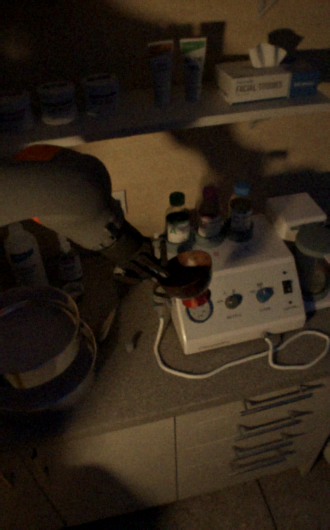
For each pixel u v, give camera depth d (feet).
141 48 3.389
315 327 3.787
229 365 3.515
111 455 3.820
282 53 3.335
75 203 2.108
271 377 3.439
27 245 3.801
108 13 3.155
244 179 4.482
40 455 3.537
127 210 4.385
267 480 5.590
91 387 3.403
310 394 3.693
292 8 3.436
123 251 2.600
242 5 3.337
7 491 3.854
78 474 3.928
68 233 2.392
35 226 4.240
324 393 4.049
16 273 3.959
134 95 3.508
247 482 5.585
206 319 3.496
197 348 3.544
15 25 3.046
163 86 3.216
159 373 3.508
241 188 3.537
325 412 4.352
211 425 3.886
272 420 4.144
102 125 3.110
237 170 4.388
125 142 3.898
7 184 1.919
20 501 4.057
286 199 3.987
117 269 2.830
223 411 3.769
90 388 3.390
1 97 3.012
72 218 2.226
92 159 2.193
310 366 3.497
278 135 4.229
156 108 3.296
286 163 4.474
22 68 3.264
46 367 2.942
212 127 4.007
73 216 2.175
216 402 3.364
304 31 3.590
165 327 3.853
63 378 3.493
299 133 4.270
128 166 4.065
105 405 3.311
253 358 3.554
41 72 3.321
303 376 3.443
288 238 3.850
